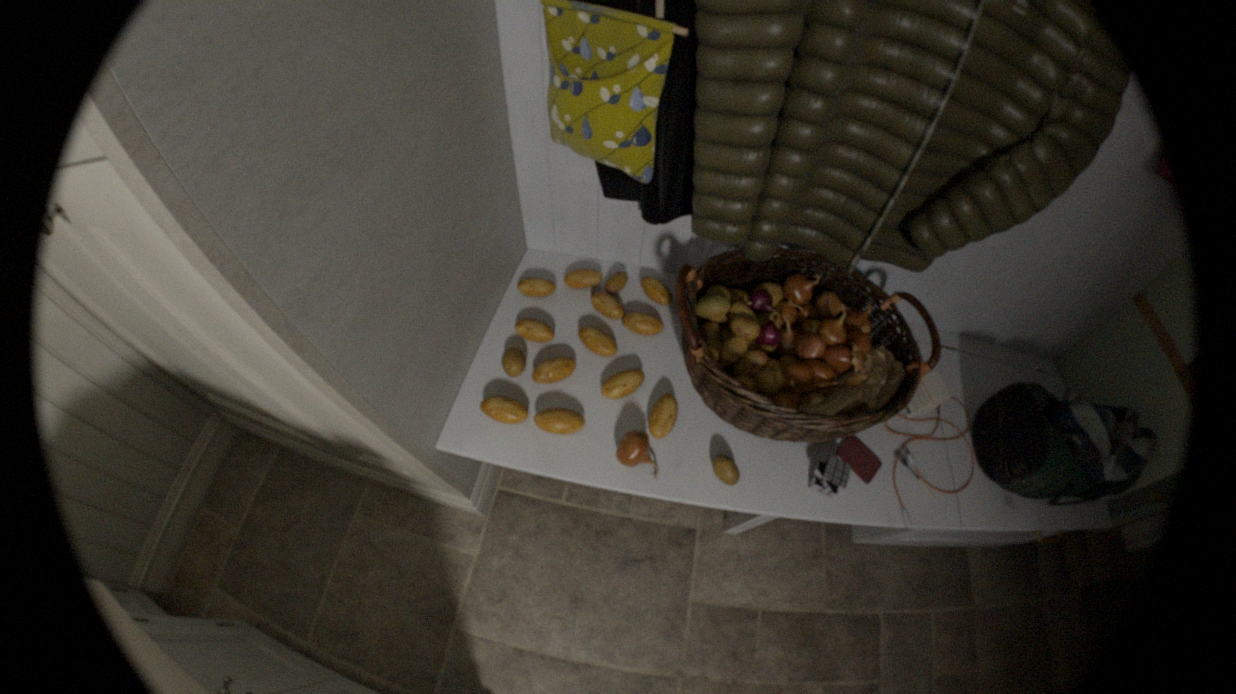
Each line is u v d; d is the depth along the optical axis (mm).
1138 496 640
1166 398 556
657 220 828
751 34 450
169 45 155
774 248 746
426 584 975
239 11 197
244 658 565
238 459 1107
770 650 917
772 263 890
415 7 407
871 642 913
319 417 671
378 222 475
